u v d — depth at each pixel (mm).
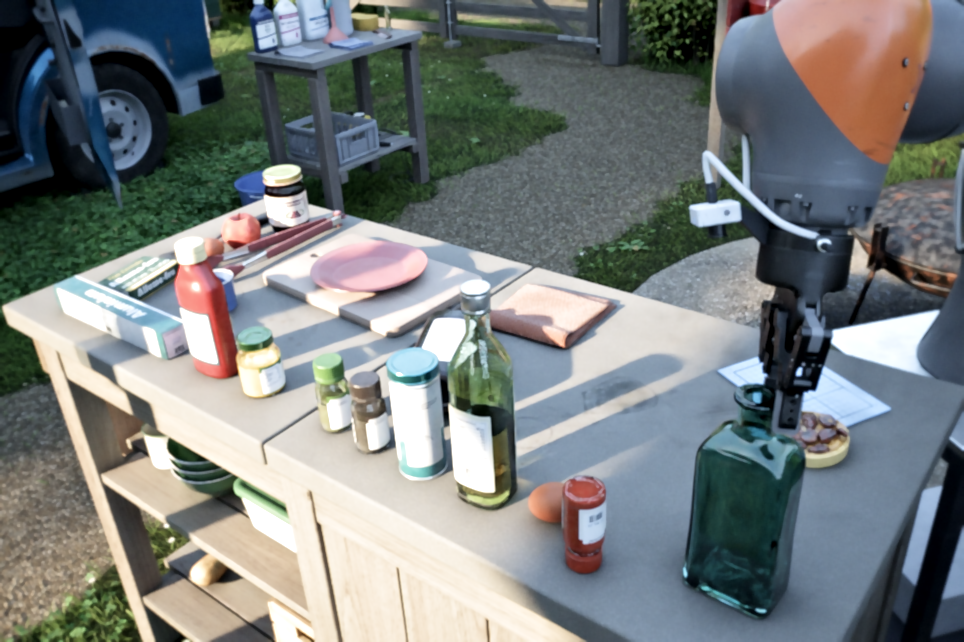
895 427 1080
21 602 2061
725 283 3291
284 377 1231
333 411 1111
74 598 2042
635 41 7120
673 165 4472
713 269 3399
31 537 2260
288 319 1414
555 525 960
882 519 940
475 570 935
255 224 1655
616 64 6387
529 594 892
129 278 1516
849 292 3177
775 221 701
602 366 1239
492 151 4807
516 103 5660
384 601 1173
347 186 4414
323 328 1382
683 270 3405
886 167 690
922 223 2480
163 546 2205
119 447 1687
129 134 4499
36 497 2402
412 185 4371
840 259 705
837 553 901
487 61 6762
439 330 1209
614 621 839
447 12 7188
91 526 2286
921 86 776
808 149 674
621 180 4322
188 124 5611
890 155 686
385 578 1144
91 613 2011
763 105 691
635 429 1106
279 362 1210
